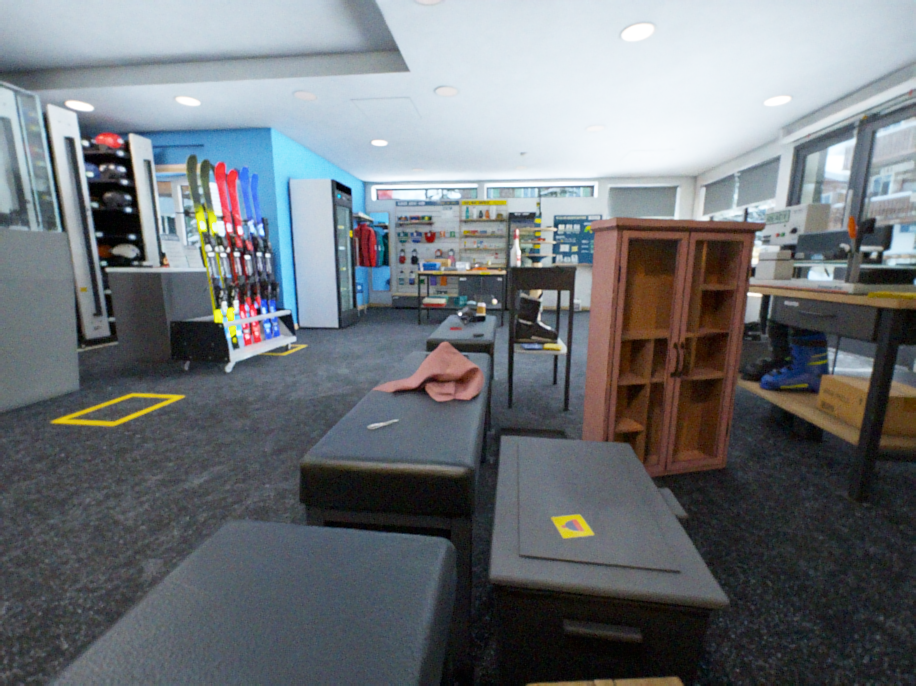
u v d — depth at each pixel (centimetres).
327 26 300.2
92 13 285.7
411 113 426.3
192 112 426.7
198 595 45.1
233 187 345.6
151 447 189.7
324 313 533.4
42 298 245.0
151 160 482.4
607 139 512.6
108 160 478.2
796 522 136.1
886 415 153.3
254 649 38.7
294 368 334.7
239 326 436.1
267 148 477.3
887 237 168.4
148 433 205.4
